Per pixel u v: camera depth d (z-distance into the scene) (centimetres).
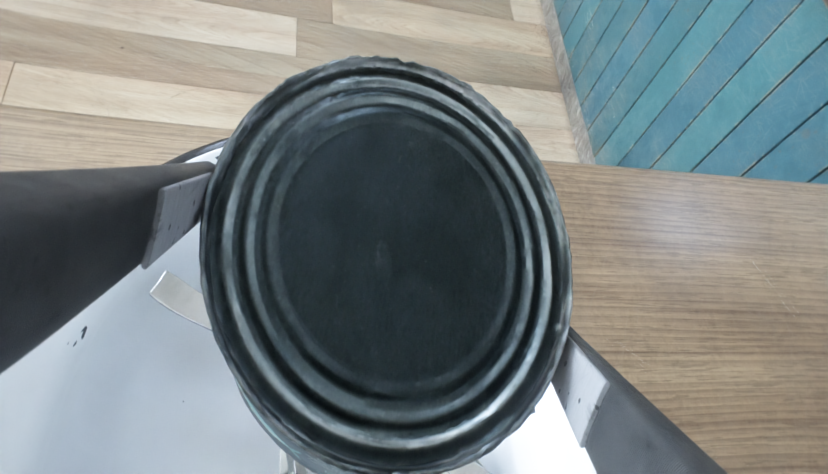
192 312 25.7
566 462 25.6
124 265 8.2
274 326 10.4
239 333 10.1
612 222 41.9
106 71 158.0
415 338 11.0
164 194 8.7
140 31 167.5
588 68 186.3
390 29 198.3
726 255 43.5
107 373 25.3
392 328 10.9
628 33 165.6
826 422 38.8
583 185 42.8
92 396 24.4
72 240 6.5
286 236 11.2
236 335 10.1
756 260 44.2
